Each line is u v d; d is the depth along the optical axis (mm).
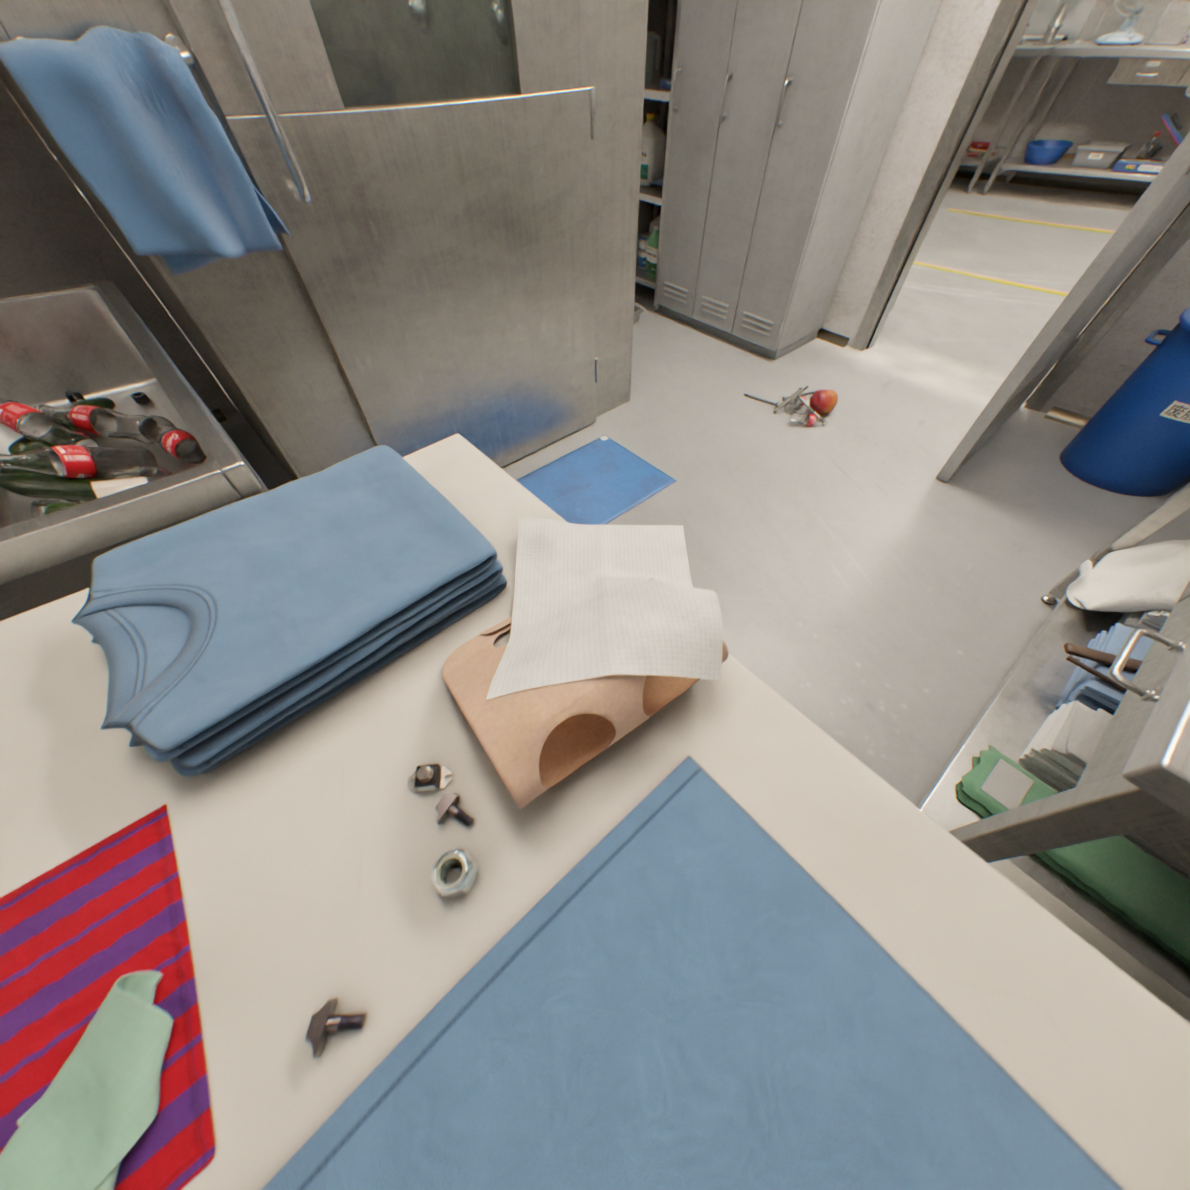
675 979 322
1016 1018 318
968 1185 274
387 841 379
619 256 1797
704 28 2048
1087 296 1406
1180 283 1808
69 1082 294
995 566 1638
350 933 342
